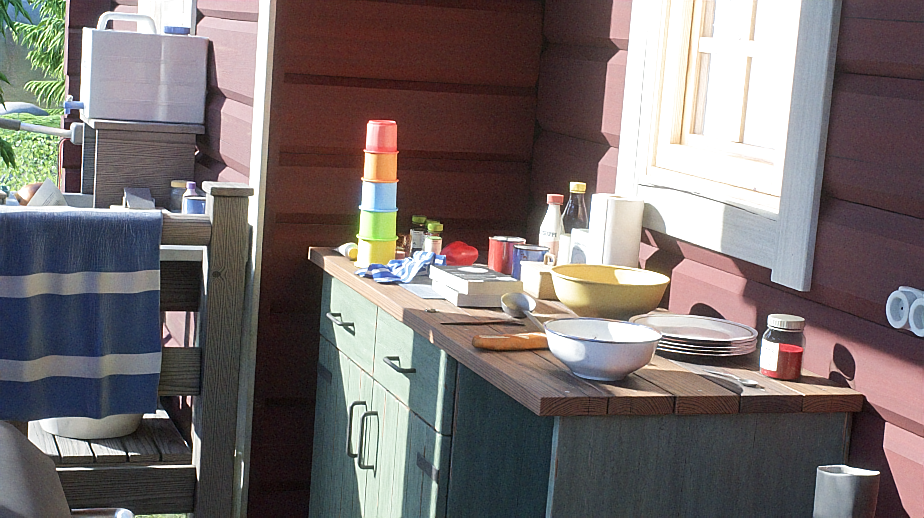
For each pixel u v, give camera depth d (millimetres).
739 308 3151
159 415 4428
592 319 2817
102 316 3778
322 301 3898
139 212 3806
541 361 2801
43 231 3711
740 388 2705
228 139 4417
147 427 4301
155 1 5798
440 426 3049
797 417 2725
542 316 3238
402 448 3277
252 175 4021
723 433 2680
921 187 2603
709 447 2675
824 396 2710
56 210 3737
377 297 3387
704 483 2684
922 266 2593
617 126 3696
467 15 4057
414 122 4058
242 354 4090
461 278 3283
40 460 1885
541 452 3121
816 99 2866
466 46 4071
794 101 2936
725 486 2699
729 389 2695
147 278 3816
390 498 3348
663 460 2649
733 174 3200
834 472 2388
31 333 3723
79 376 3797
